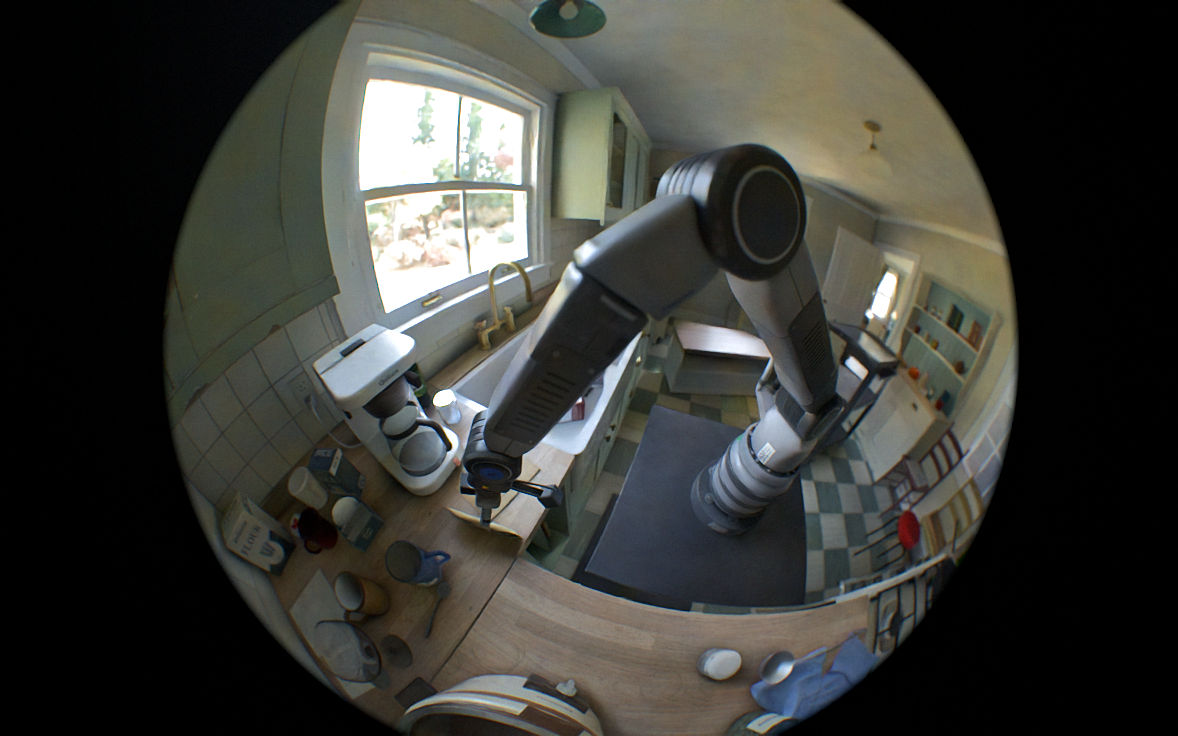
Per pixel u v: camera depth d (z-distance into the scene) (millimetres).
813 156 1140
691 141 2033
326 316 365
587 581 826
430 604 203
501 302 1071
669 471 544
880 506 694
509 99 671
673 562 345
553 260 1428
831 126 569
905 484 583
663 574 325
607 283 114
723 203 87
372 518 284
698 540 381
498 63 443
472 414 644
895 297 3019
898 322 1200
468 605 227
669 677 117
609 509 1193
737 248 100
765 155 72
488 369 885
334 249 333
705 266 116
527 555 443
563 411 164
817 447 1195
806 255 111
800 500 407
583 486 946
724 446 602
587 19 269
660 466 558
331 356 302
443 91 416
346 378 260
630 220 125
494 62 429
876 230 1446
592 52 661
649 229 105
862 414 1143
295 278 146
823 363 176
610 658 168
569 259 1628
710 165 85
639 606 259
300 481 240
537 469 514
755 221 90
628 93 1167
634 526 423
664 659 155
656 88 1026
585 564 907
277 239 101
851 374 1277
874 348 906
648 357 2588
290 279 138
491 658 142
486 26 271
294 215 112
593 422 669
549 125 904
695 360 2124
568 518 792
